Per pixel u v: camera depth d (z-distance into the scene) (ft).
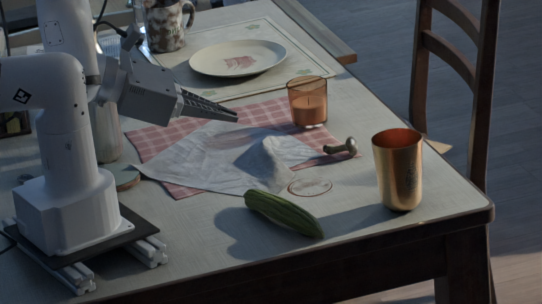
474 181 10.153
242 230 7.939
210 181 8.499
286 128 9.066
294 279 7.788
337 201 8.132
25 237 7.846
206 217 8.117
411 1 18.303
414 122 11.325
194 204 8.273
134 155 8.939
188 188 8.455
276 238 7.821
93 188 7.688
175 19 10.324
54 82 7.434
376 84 16.068
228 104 9.495
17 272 7.771
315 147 8.780
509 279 12.135
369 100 9.327
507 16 17.511
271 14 10.925
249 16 10.933
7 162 9.033
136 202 8.367
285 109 9.327
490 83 9.912
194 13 10.536
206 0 14.704
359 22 17.827
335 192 8.231
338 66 9.886
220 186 8.427
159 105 8.161
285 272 7.677
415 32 11.120
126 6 14.725
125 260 7.770
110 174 7.835
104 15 12.084
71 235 7.622
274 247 7.735
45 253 7.661
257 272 7.626
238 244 7.804
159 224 8.098
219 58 10.134
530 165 13.953
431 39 10.949
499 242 12.700
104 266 7.735
